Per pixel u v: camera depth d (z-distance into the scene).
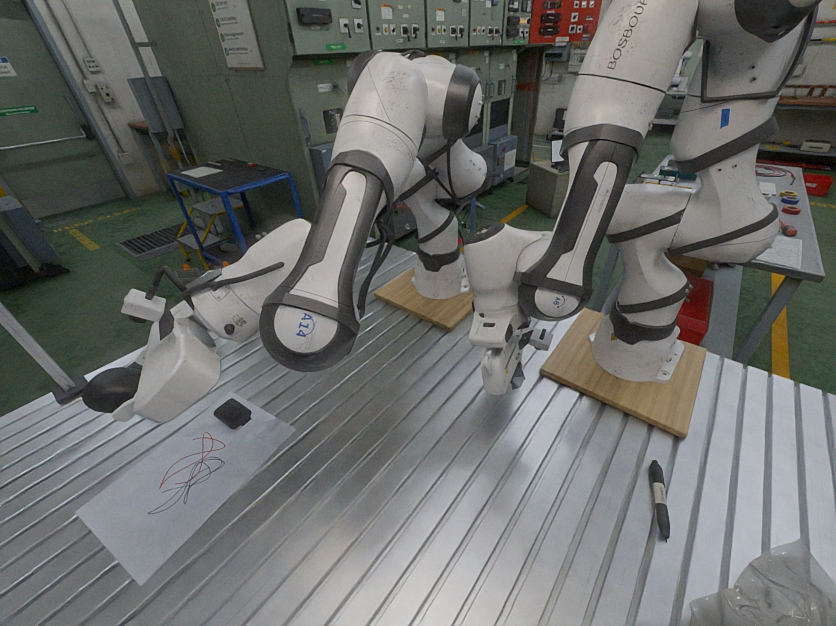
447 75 0.520
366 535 0.554
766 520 0.562
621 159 0.423
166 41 2.747
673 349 0.826
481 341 0.596
